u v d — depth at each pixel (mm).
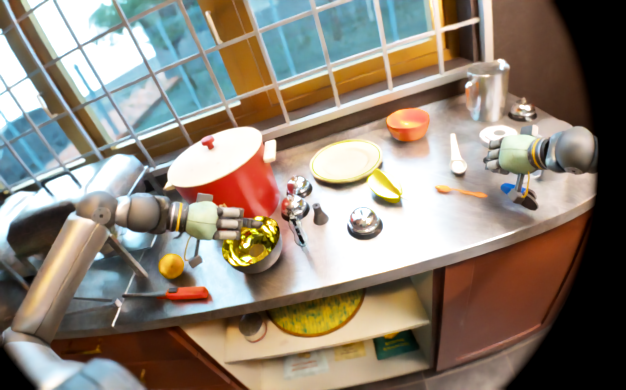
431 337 805
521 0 768
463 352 865
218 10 876
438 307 714
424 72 940
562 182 541
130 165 844
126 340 745
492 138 708
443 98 947
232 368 922
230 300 618
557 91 924
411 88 896
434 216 613
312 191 833
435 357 893
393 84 943
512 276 640
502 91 742
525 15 792
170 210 540
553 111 968
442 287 644
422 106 956
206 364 822
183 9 778
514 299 702
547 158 420
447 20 890
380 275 556
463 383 917
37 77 964
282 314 909
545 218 497
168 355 789
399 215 652
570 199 499
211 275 698
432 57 956
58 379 211
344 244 639
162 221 541
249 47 937
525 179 592
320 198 796
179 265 699
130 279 782
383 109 967
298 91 1030
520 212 534
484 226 544
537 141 445
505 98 760
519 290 679
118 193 754
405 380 1014
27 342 346
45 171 1067
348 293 888
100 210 463
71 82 1010
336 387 994
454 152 725
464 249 525
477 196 609
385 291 899
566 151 368
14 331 378
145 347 765
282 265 650
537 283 671
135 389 209
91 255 458
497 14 797
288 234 724
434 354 878
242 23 908
